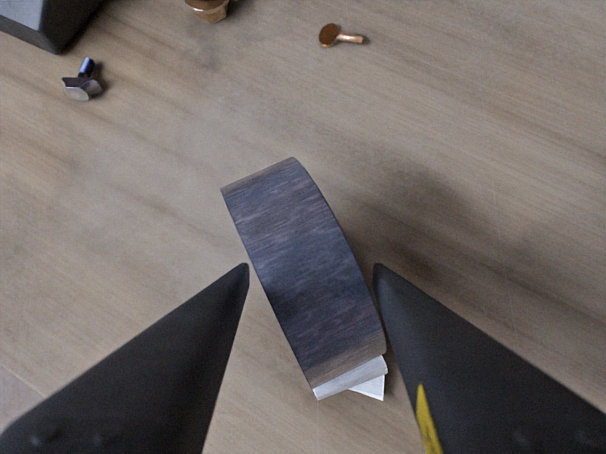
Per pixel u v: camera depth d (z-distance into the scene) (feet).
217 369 0.436
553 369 0.855
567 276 0.913
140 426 0.307
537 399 0.334
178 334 0.440
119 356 0.398
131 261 0.980
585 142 1.010
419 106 1.068
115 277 0.969
